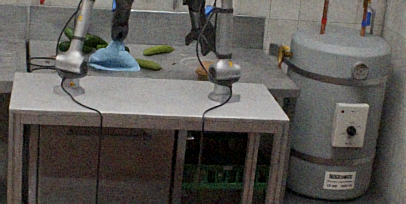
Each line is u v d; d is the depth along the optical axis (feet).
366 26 14.269
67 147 11.682
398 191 13.602
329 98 12.794
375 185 14.468
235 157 13.539
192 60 12.952
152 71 12.205
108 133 11.738
